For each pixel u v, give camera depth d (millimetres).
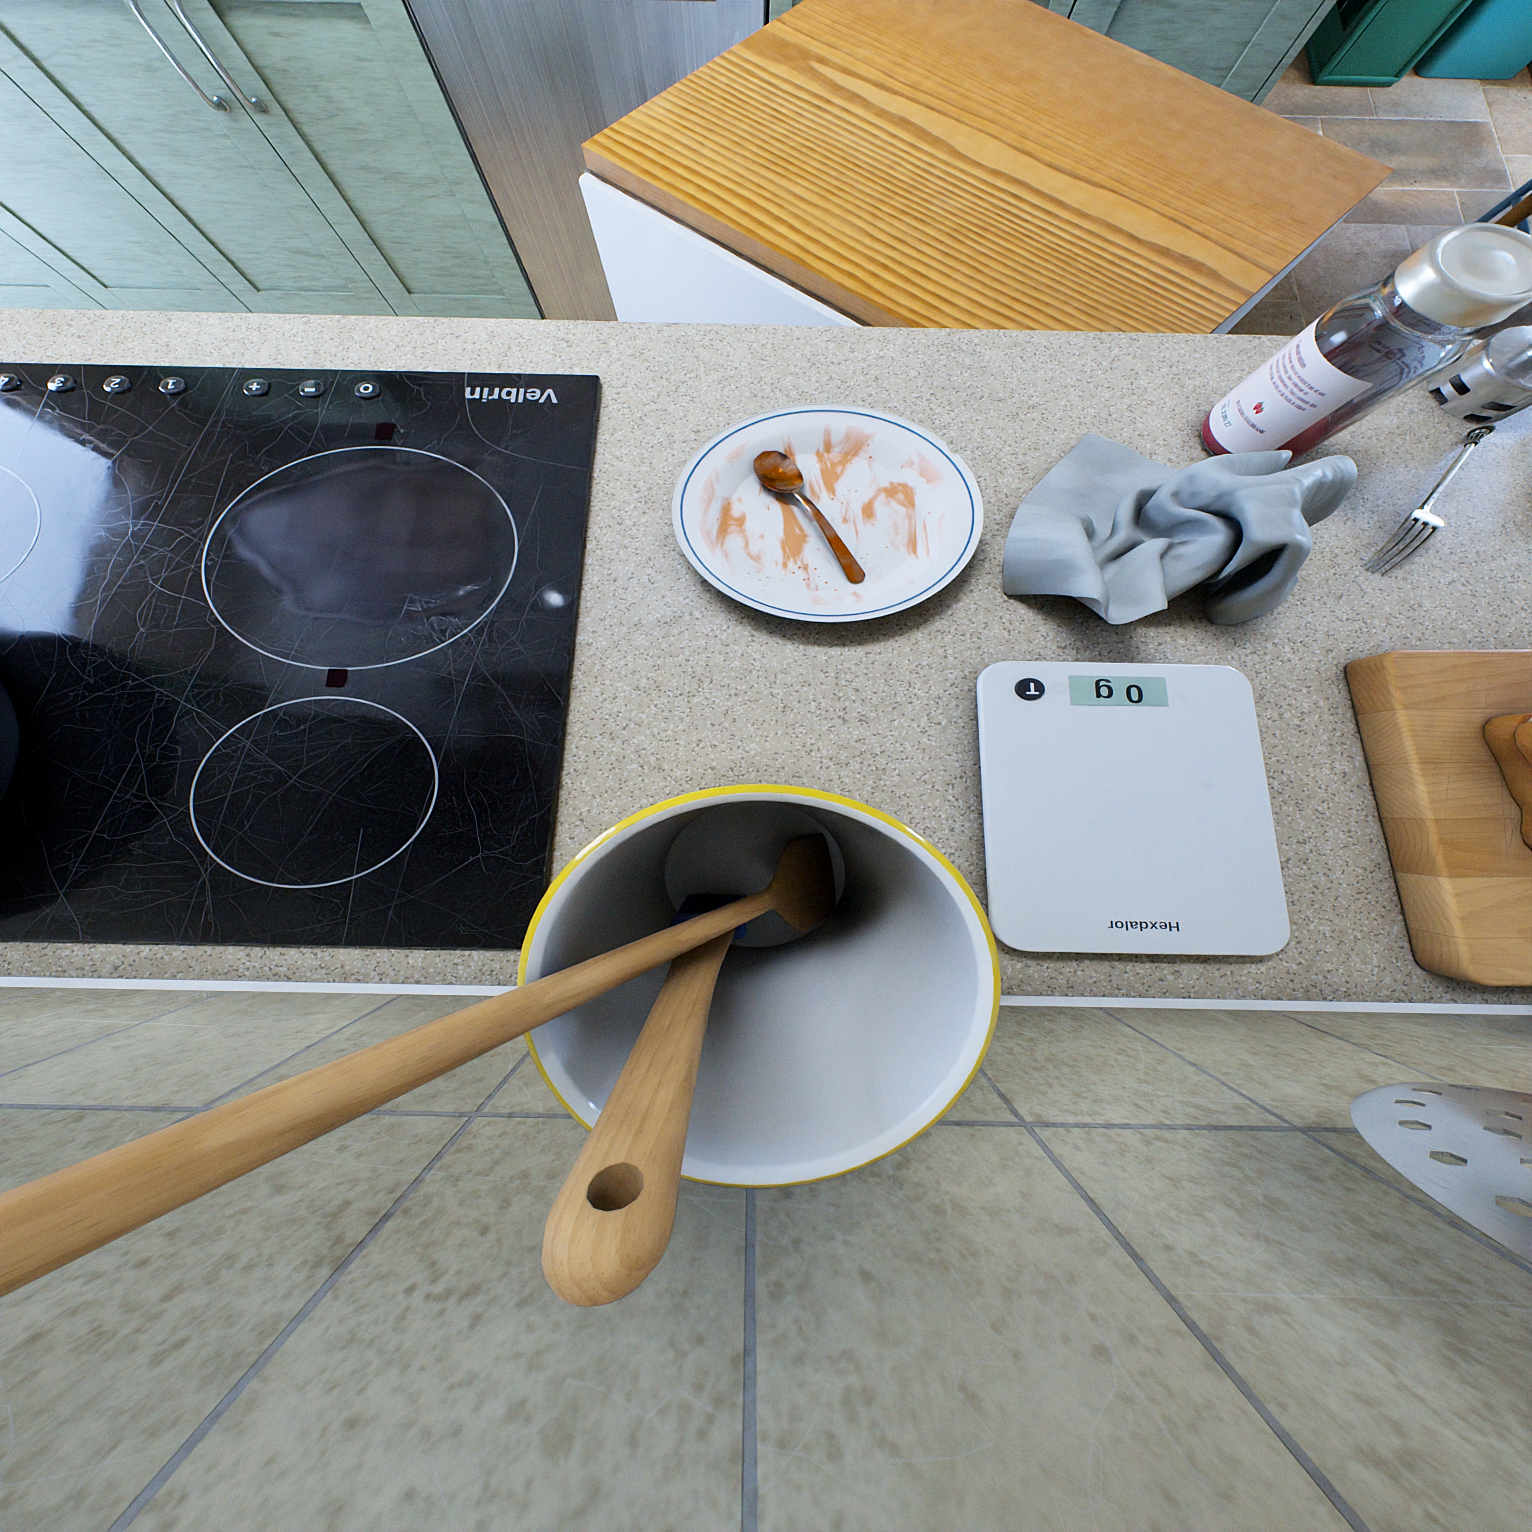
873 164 532
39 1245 51
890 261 509
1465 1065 205
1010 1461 80
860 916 221
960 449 323
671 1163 72
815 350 337
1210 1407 87
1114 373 335
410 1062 82
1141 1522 73
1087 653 298
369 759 278
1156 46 771
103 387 321
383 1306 102
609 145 535
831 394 331
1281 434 290
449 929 261
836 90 551
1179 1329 100
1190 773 267
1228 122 545
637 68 805
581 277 1133
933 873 121
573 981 112
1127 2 729
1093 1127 162
